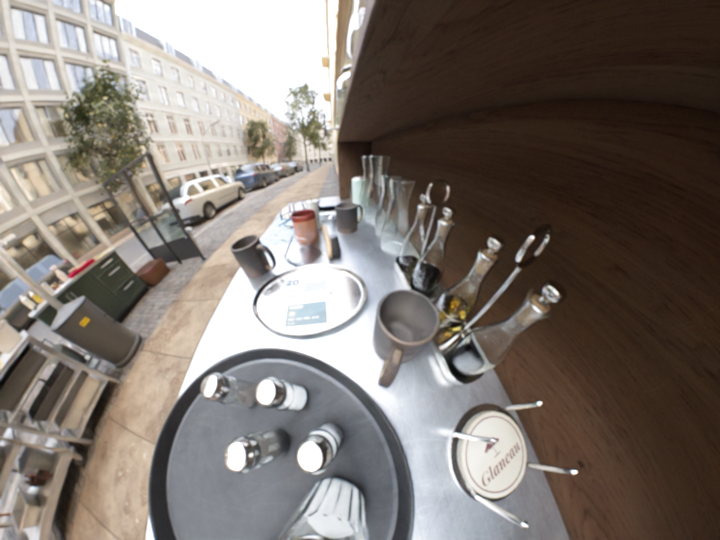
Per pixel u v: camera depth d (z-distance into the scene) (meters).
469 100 0.116
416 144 0.324
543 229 0.071
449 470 0.086
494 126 0.123
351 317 0.274
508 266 0.158
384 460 0.104
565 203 0.075
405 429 0.133
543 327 0.107
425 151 0.297
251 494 0.059
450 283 0.298
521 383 0.121
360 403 0.160
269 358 0.200
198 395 0.132
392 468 0.096
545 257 0.106
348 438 0.125
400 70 0.087
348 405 0.157
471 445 0.097
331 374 0.185
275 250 0.457
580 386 0.052
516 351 0.139
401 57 0.068
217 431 0.104
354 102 0.178
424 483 0.080
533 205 0.111
